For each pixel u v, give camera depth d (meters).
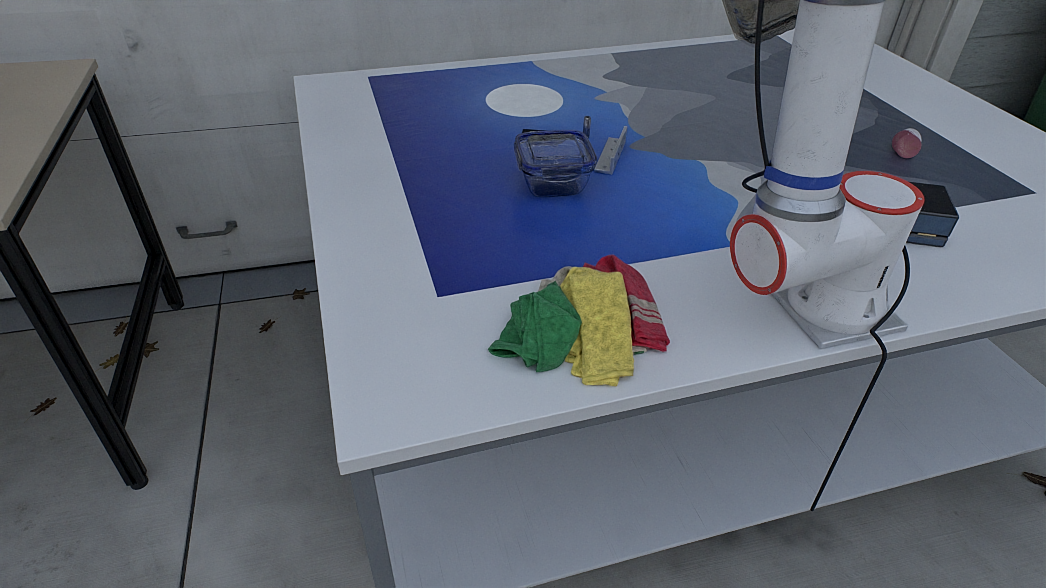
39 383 2.023
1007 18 2.359
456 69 1.912
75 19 1.841
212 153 2.146
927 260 1.267
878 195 1.005
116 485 1.763
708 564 1.622
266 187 2.255
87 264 2.277
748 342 1.092
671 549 1.649
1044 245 1.308
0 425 1.905
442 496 1.485
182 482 1.771
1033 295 1.194
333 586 1.567
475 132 1.626
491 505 1.470
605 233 1.315
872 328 1.080
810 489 1.516
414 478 1.519
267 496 1.743
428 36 2.082
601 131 1.640
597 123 1.672
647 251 1.273
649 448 1.592
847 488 1.520
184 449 1.850
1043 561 1.650
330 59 2.055
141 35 1.903
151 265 2.110
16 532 1.662
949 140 1.630
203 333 2.193
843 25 0.802
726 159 1.544
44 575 1.582
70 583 1.568
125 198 2.007
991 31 2.374
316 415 1.944
